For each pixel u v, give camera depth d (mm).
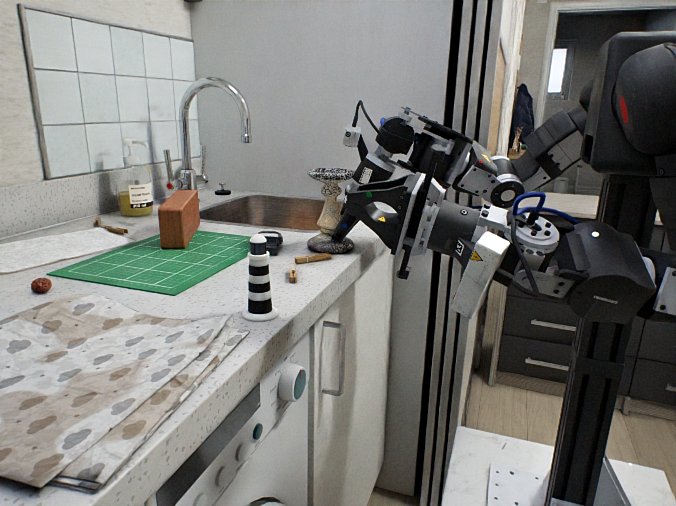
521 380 2107
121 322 540
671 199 500
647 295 475
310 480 872
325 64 1242
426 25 1141
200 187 1436
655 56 465
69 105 993
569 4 4553
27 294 637
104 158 1094
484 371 2250
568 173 6999
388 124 779
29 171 936
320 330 809
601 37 6428
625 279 467
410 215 525
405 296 1344
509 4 1560
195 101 1380
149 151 1228
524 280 485
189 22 1328
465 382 1752
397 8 1151
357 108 801
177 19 1281
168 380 430
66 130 993
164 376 435
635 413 1961
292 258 809
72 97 998
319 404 850
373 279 1118
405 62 1178
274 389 661
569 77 6817
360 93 1233
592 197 2137
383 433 1462
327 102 1267
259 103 1329
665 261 487
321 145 1304
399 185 538
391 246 555
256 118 1344
